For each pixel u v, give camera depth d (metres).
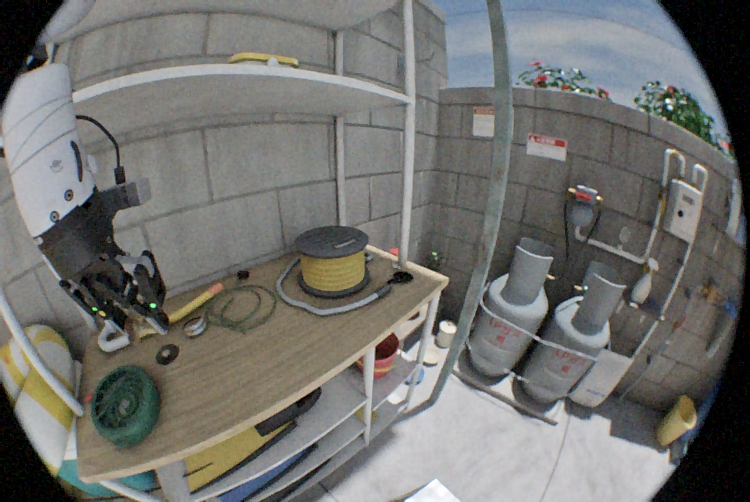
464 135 1.050
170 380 0.254
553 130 0.703
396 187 1.022
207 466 0.260
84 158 0.068
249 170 0.550
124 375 0.215
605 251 0.652
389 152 0.918
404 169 0.546
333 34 0.541
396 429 0.800
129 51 0.191
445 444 0.700
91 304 0.104
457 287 1.373
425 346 0.682
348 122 0.724
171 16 0.216
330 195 0.775
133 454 0.107
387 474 0.599
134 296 0.134
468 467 0.573
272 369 0.320
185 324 0.371
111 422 0.123
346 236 0.545
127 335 0.140
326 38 0.537
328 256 0.461
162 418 0.186
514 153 0.889
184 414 0.208
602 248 0.660
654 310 0.387
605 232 0.635
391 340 0.701
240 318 0.428
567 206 0.764
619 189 0.534
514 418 0.736
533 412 0.709
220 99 0.306
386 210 1.019
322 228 0.600
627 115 0.378
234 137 0.488
